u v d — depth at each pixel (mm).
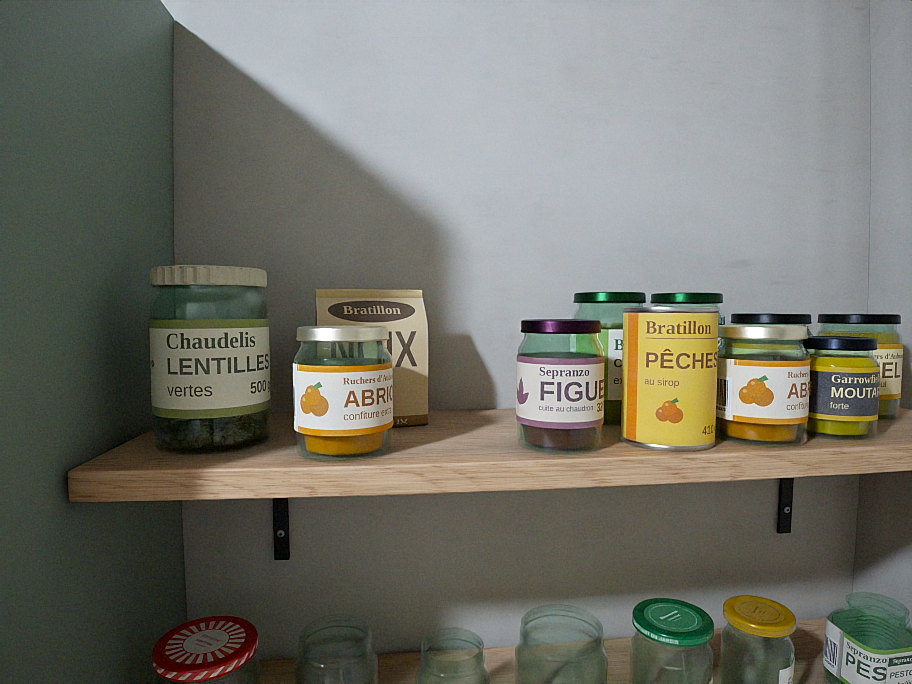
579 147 621
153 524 518
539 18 609
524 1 606
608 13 617
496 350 623
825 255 661
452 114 604
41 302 350
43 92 348
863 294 669
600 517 646
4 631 306
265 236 589
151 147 517
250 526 603
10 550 315
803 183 653
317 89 587
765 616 513
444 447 444
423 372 525
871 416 454
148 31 504
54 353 364
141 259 499
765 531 671
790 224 654
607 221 629
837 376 455
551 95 615
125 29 459
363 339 403
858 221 664
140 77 491
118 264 455
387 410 421
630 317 448
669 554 658
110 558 434
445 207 608
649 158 631
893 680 492
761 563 673
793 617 509
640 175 630
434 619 631
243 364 428
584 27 615
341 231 598
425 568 627
